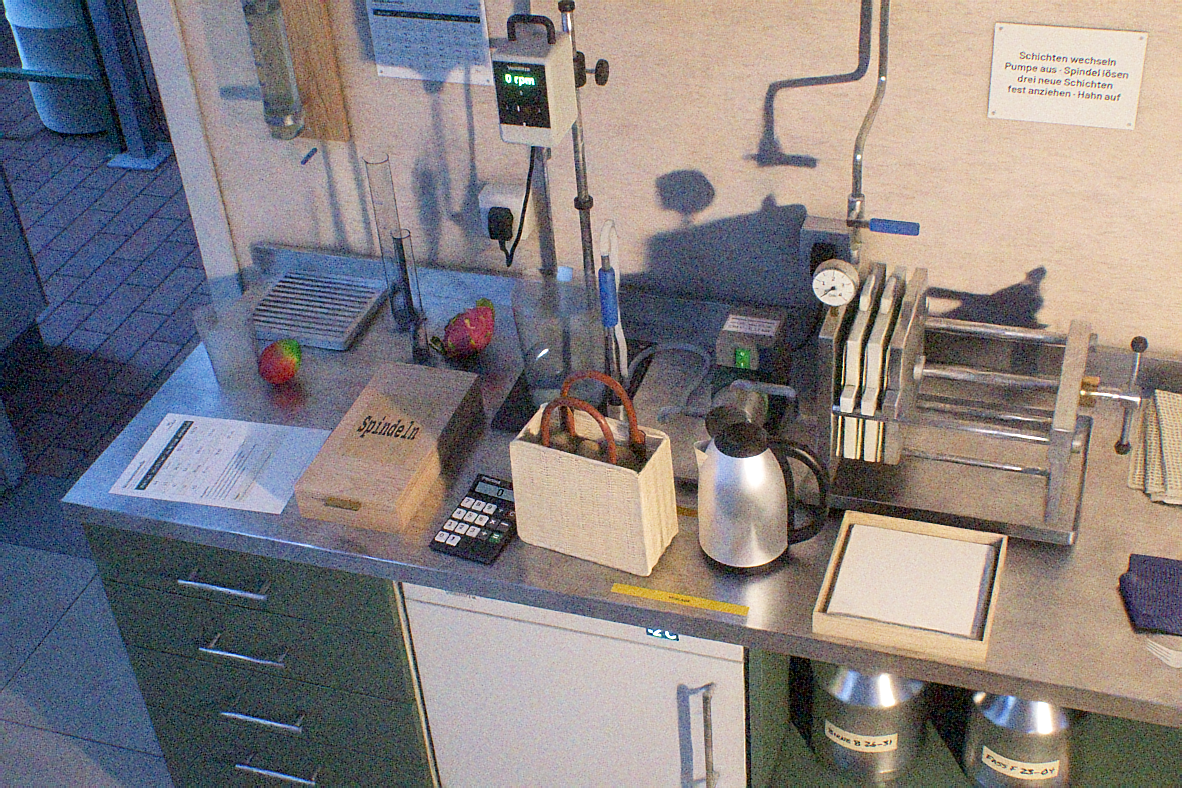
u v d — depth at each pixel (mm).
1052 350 2590
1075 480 2389
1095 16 2264
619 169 2671
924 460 2449
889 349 2220
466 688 2572
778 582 2282
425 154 2780
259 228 3004
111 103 5321
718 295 2760
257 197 2960
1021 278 2552
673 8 2465
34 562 3803
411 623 2518
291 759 2815
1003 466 2326
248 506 2497
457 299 2925
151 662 2774
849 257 2352
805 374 2670
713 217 2669
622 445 2310
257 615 2597
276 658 2651
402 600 2509
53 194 5250
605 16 2510
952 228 2538
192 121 2883
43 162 5435
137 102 5277
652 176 2659
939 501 2372
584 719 2523
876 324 2259
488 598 2423
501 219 2726
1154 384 2567
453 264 2907
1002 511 2346
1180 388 2556
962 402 2528
